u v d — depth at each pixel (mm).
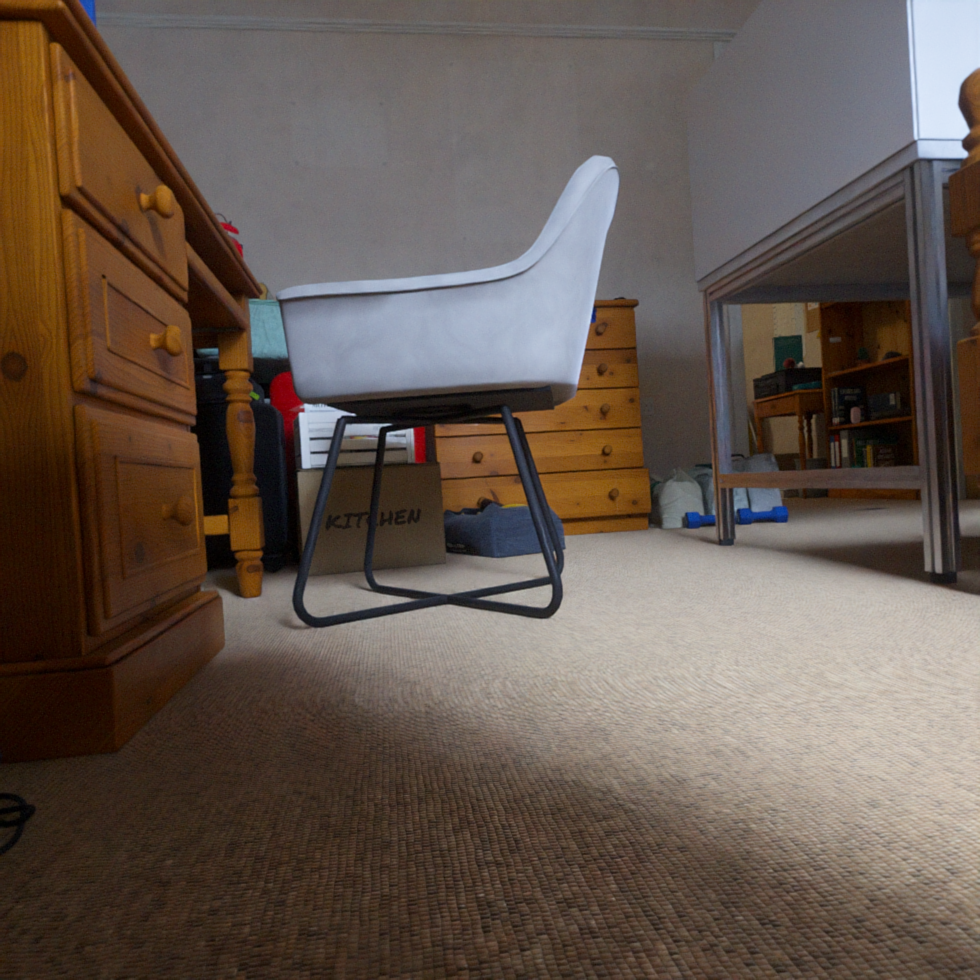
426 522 2205
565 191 1231
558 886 439
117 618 788
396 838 511
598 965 367
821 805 522
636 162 3513
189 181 1143
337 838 517
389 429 1611
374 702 837
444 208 3386
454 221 3393
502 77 3421
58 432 723
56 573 723
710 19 3562
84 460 736
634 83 3510
